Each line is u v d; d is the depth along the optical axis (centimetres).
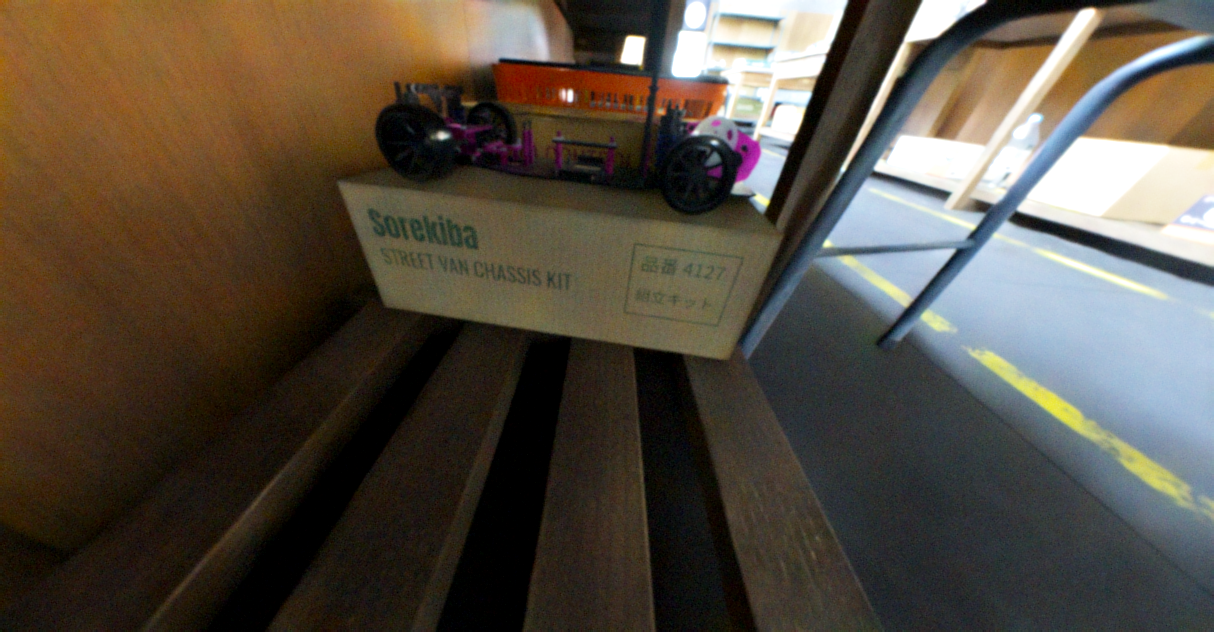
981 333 61.7
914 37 175.9
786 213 35.8
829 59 29.9
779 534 20.6
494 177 34.4
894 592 26.7
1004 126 132.7
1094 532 32.1
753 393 30.6
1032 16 19.8
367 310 36.7
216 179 29.4
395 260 33.0
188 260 27.9
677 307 31.1
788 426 40.0
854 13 27.2
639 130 45.7
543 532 19.7
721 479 23.4
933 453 38.3
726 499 22.2
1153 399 49.6
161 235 26.1
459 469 22.5
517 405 39.5
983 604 26.5
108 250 23.3
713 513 23.4
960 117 205.0
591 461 23.7
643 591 17.7
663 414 40.1
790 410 42.2
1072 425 43.7
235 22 29.8
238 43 30.2
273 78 33.6
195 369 29.1
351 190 29.2
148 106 24.7
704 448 26.2
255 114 32.2
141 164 24.6
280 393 26.6
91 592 16.0
